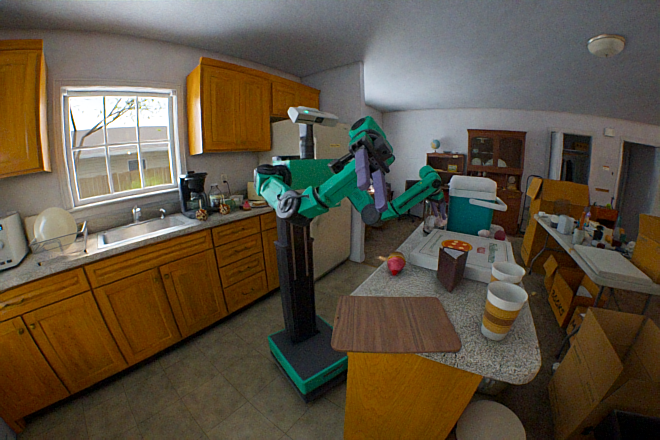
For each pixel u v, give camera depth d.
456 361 0.372
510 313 0.352
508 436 0.437
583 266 0.913
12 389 0.422
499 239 0.897
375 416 0.580
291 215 0.597
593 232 1.210
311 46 1.861
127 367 1.030
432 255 0.740
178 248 1.300
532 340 0.356
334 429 0.905
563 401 0.645
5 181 0.672
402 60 2.114
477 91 2.775
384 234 3.903
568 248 1.160
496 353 0.352
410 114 4.564
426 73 2.410
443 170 4.424
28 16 0.453
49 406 0.607
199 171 1.900
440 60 1.988
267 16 1.315
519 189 3.382
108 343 0.932
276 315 1.861
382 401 0.546
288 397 1.098
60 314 0.722
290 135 2.036
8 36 0.437
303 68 2.409
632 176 2.458
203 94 1.503
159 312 1.218
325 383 1.097
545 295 1.730
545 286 1.862
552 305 1.525
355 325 0.481
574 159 3.151
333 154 2.254
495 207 0.894
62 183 0.995
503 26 1.141
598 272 0.759
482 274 0.612
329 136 2.156
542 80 1.839
